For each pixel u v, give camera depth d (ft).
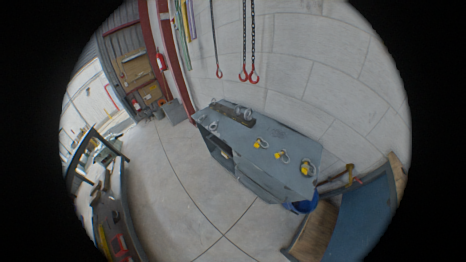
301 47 0.701
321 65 0.682
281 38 0.771
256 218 2.043
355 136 0.735
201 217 2.071
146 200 2.151
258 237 1.649
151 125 5.447
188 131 4.663
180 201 2.354
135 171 2.914
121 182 1.886
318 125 1.198
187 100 3.880
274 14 0.534
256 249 1.402
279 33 0.729
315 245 0.905
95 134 1.280
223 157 3.229
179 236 1.564
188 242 1.482
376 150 0.443
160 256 0.899
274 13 0.521
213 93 2.740
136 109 5.315
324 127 1.128
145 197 2.220
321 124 1.147
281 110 1.587
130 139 4.539
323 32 0.373
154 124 5.488
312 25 0.393
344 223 0.549
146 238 1.183
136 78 4.149
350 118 0.718
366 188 0.514
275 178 1.036
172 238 1.469
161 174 2.970
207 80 2.511
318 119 1.149
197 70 2.497
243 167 1.573
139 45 2.838
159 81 5.575
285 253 1.040
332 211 1.381
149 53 3.574
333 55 0.486
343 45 0.308
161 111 5.538
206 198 2.490
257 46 1.067
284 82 1.221
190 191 2.619
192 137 4.338
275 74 1.232
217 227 1.892
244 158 1.300
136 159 3.390
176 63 2.542
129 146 4.053
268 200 1.901
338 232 0.525
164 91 6.412
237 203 2.386
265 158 1.215
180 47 2.183
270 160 1.188
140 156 3.536
